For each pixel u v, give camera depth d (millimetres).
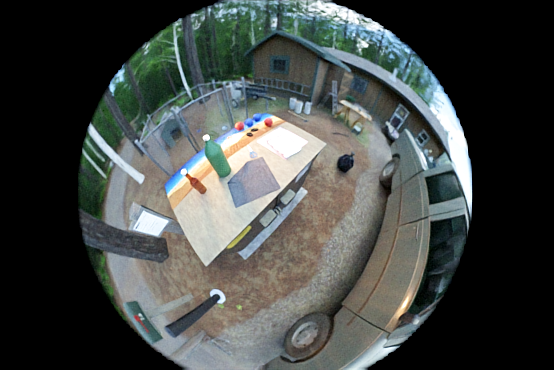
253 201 641
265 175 712
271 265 1345
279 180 703
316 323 671
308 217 1648
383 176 1834
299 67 2173
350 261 1326
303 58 1784
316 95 3060
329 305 1015
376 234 1486
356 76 2989
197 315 470
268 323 899
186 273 1151
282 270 1316
